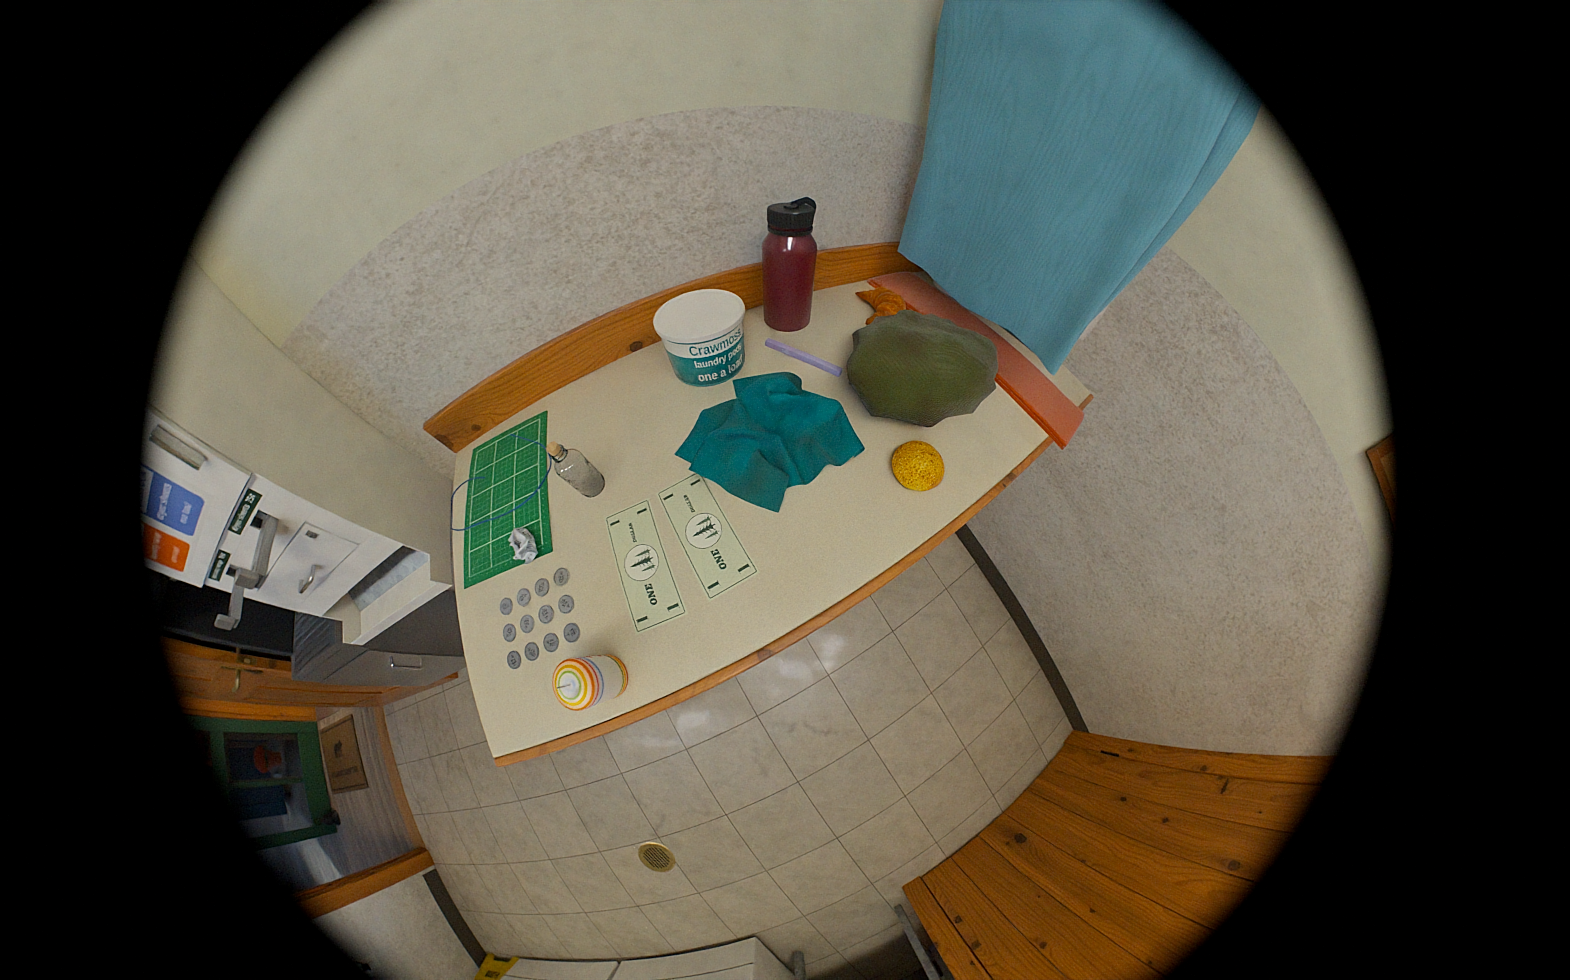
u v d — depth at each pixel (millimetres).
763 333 512
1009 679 925
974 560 1160
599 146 215
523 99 119
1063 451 626
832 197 417
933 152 302
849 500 367
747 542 345
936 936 288
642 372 475
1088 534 620
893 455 380
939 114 243
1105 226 176
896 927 451
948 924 313
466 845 495
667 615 308
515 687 260
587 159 221
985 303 409
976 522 1074
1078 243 222
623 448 406
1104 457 514
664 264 407
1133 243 155
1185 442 304
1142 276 262
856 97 253
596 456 401
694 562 335
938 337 341
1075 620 724
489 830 576
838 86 232
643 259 383
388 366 241
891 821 716
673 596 317
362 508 225
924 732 872
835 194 413
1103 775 462
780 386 396
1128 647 523
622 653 289
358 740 568
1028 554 870
